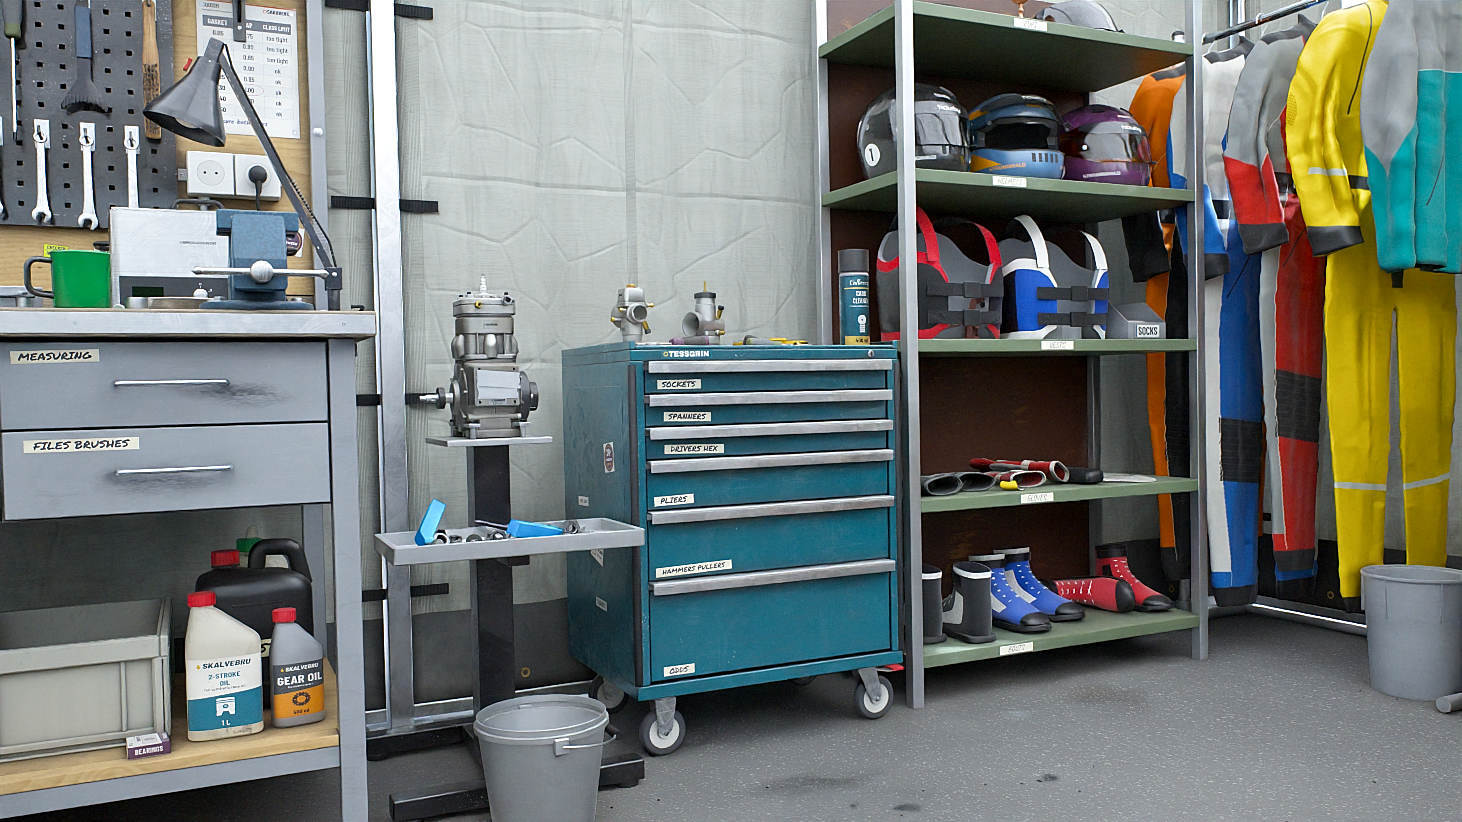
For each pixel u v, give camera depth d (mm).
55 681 1744
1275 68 2855
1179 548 3251
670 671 2244
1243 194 2871
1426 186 2497
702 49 2857
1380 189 2540
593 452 2411
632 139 2780
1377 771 2122
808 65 3001
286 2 2362
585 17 2720
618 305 2515
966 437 3145
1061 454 3293
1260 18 3128
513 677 2209
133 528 2318
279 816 2009
